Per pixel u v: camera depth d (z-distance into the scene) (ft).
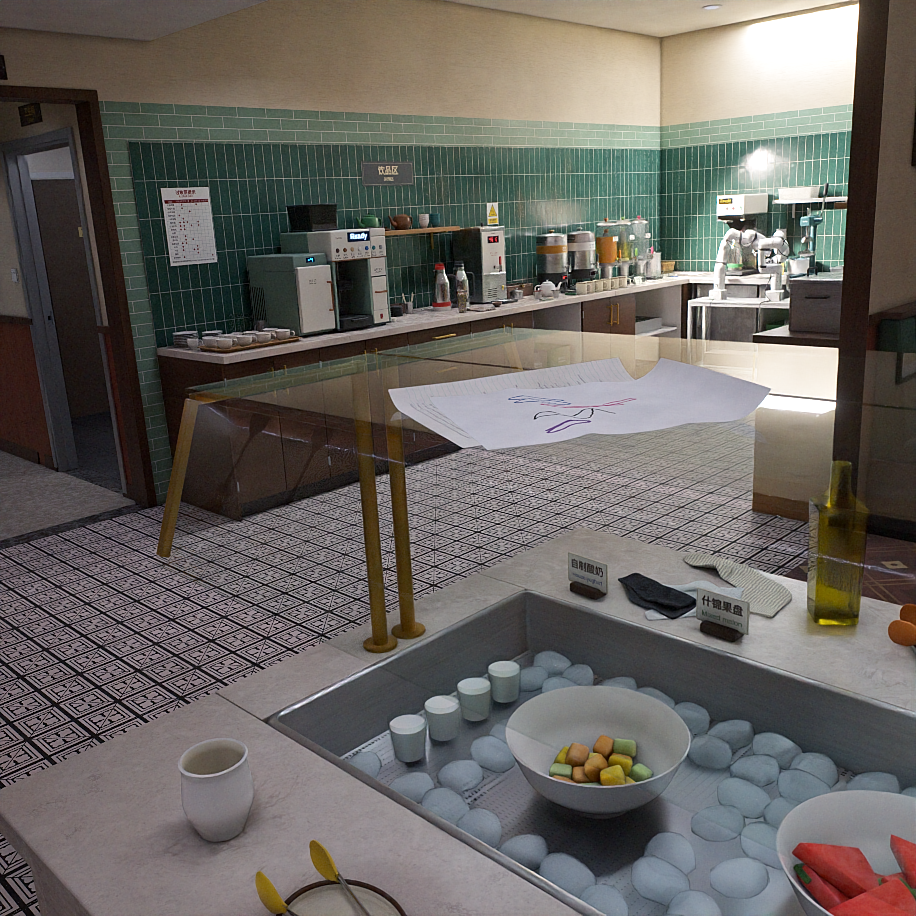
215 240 17.372
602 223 24.337
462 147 21.623
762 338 14.440
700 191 26.871
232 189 17.469
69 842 3.333
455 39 20.996
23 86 14.558
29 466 20.784
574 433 2.603
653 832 3.749
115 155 15.796
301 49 18.127
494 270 21.502
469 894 2.974
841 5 23.104
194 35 16.496
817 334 14.198
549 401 3.059
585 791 3.582
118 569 14.198
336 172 19.138
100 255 16.275
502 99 22.382
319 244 17.362
